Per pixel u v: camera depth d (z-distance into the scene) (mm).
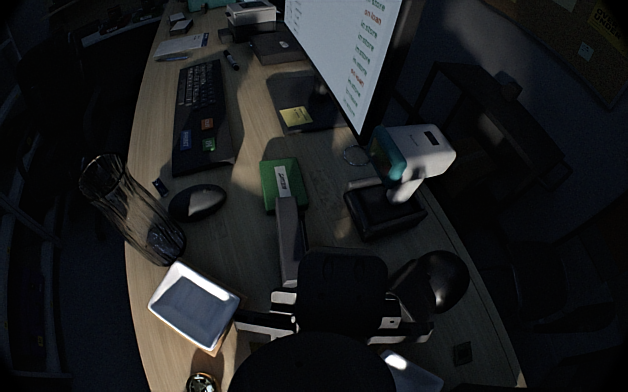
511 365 297
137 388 811
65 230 1187
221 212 422
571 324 483
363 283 123
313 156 511
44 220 1074
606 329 1018
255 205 437
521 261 894
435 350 323
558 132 910
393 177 281
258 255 389
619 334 942
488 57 1189
